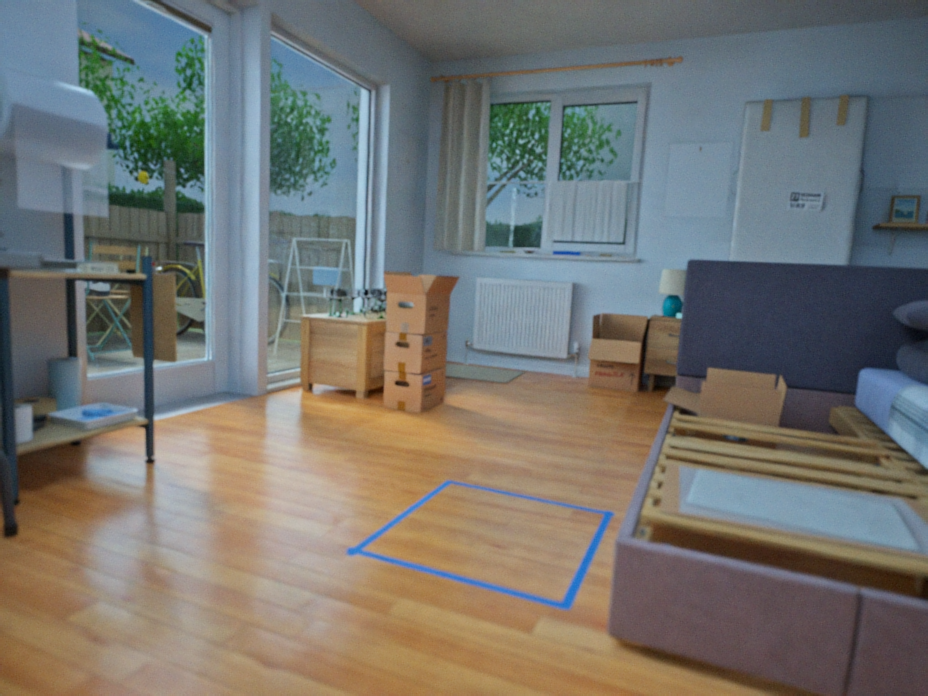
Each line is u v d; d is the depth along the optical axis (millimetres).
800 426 2863
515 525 1839
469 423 3056
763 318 2878
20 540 1574
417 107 4810
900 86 3762
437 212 4957
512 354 4939
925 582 1532
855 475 2535
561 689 1117
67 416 2120
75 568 1450
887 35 3762
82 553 1523
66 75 2271
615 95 4495
